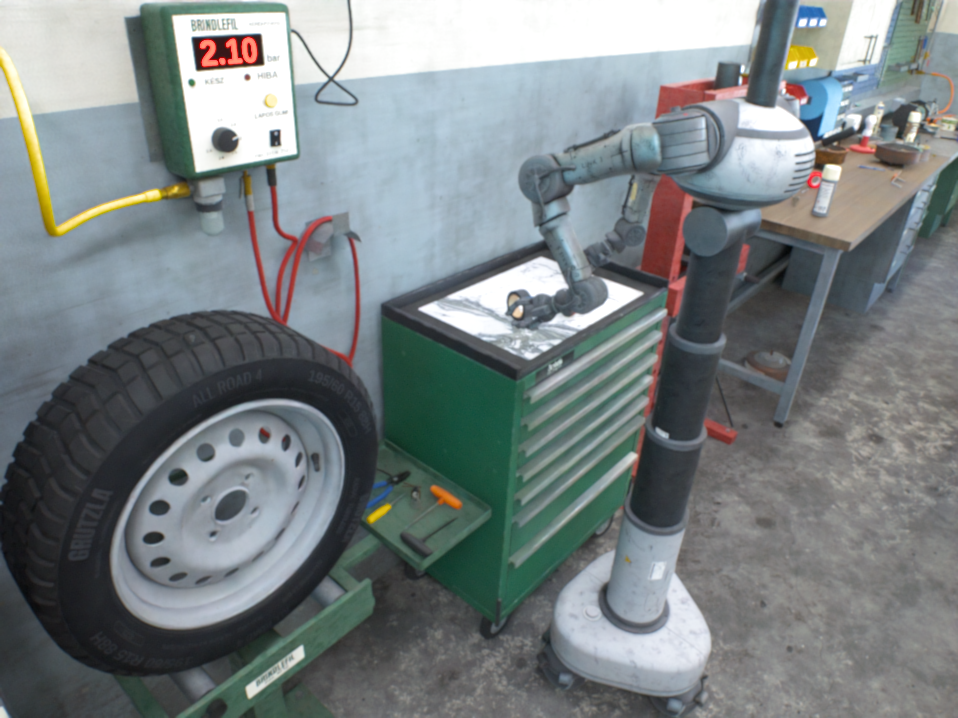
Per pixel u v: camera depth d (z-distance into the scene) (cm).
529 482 164.5
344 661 187.2
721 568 223.0
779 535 237.6
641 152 104.5
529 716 175.2
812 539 236.3
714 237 118.8
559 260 120.6
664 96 196.4
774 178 107.4
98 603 91.0
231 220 129.5
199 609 110.6
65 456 85.0
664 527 154.0
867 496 257.9
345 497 124.9
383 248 163.2
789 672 189.4
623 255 262.3
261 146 118.2
